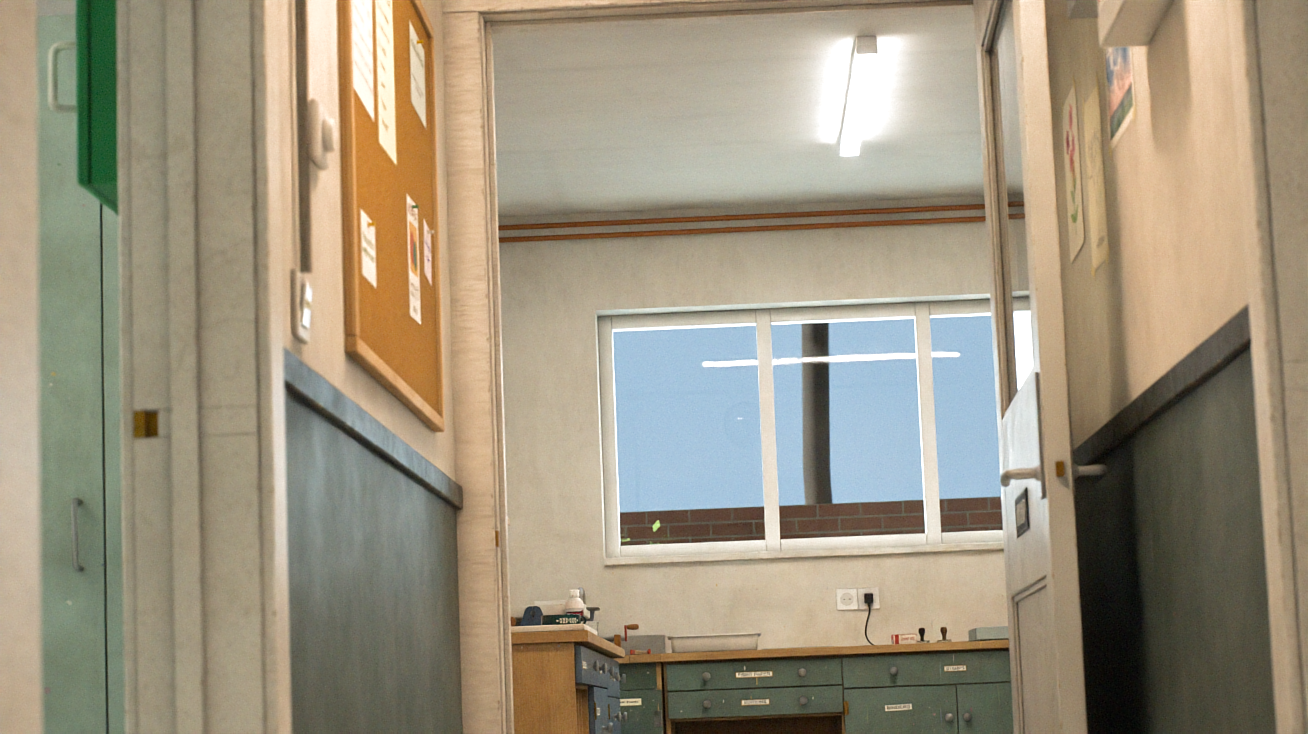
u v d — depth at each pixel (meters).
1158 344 3.991
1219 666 3.582
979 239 10.694
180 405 3.106
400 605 4.332
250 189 3.149
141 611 3.088
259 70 3.174
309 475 3.478
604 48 8.144
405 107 4.588
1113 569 4.586
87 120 3.411
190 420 3.103
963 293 10.668
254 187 3.156
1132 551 4.350
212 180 3.152
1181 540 3.854
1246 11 3.140
